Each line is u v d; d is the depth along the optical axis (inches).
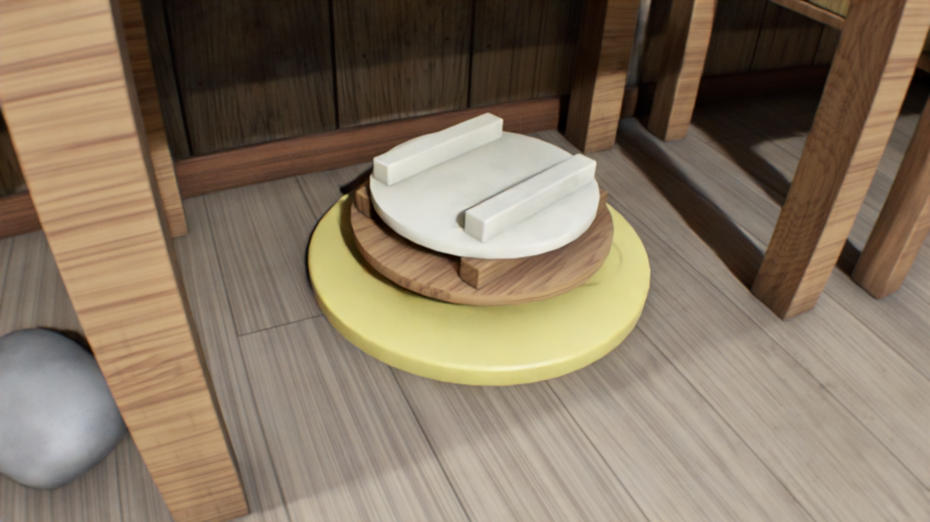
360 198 24.95
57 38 8.73
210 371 21.63
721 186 33.20
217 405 15.93
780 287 24.40
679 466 19.12
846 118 19.90
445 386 21.59
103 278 11.36
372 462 19.02
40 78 8.94
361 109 32.24
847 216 22.11
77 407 16.76
